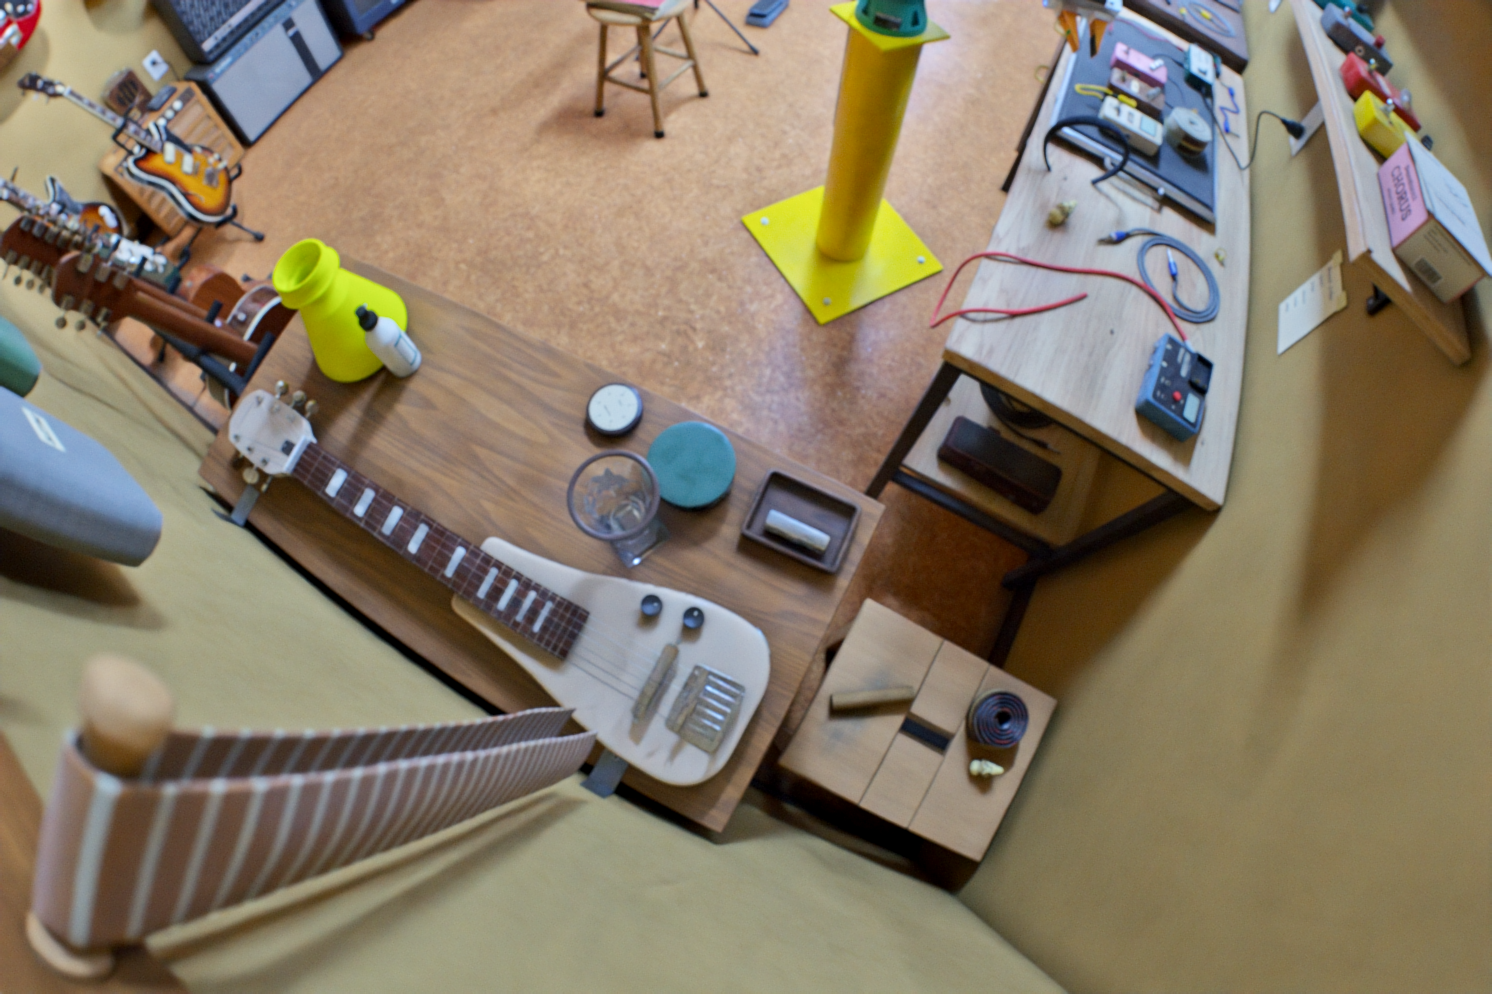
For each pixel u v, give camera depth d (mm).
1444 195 303
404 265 1737
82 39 1016
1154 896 523
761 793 1241
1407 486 407
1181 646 727
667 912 390
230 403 1067
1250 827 447
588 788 607
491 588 649
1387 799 304
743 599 709
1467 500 321
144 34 1264
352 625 668
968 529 1547
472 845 332
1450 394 365
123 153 1387
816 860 812
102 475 240
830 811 1362
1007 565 1524
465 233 1768
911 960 504
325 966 155
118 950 81
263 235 1768
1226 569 695
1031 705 989
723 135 1888
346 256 833
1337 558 487
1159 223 889
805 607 708
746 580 715
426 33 2108
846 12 1035
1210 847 486
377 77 2026
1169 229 887
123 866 79
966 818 938
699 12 2108
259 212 1825
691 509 718
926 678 1001
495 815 402
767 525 701
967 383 1322
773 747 1400
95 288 573
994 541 1540
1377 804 312
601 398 753
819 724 978
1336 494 520
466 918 248
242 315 1036
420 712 528
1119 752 750
